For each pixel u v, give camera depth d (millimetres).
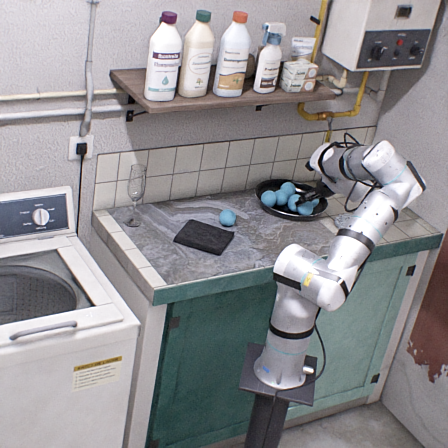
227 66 2620
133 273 2747
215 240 2896
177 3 2724
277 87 2822
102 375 2479
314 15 3029
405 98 3318
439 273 3291
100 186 2930
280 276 2383
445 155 3180
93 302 2467
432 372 3402
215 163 3139
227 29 2595
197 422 3114
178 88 2628
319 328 3192
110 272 2920
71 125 2760
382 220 2374
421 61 3121
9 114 2601
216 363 2992
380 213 2374
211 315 2848
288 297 2393
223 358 2998
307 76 2803
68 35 2591
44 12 2514
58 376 2393
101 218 2936
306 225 3120
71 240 2751
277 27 2660
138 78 2693
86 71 2665
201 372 2977
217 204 3148
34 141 2722
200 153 3078
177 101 2584
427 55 3187
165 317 2761
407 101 3311
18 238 2693
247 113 3108
